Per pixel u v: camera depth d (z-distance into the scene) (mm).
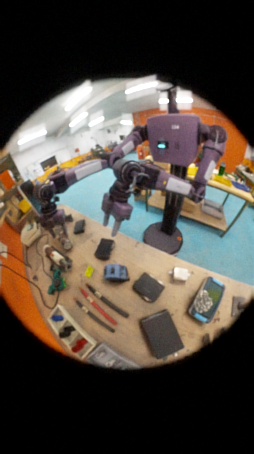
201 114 1722
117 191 241
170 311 211
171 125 273
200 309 166
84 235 491
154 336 147
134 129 407
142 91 1173
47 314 211
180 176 588
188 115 197
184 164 379
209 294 188
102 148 5335
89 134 4526
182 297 232
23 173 2577
